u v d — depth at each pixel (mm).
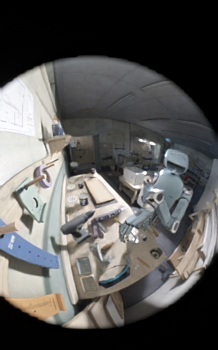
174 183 354
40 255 128
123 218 592
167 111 753
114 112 2313
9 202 108
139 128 3877
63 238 419
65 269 246
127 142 4413
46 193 401
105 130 3708
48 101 358
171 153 277
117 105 1610
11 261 56
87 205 762
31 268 96
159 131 3457
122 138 4190
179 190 332
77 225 351
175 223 265
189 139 1513
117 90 724
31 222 198
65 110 1858
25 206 156
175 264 368
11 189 120
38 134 315
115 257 321
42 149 396
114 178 3274
